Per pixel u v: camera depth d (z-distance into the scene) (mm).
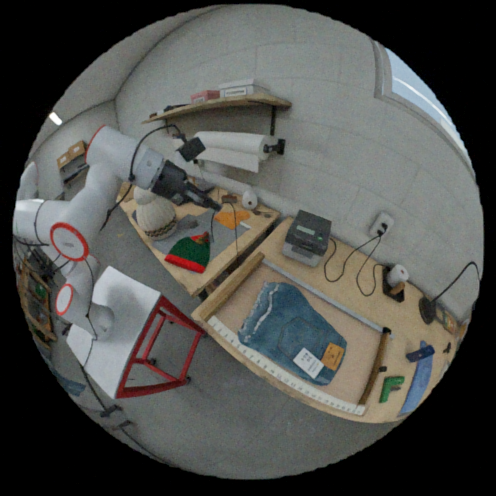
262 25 200
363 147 419
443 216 274
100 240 1869
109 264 1557
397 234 491
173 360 939
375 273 573
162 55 504
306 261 594
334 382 283
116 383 225
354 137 419
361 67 197
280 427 572
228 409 698
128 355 311
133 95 1058
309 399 265
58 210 103
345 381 277
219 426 577
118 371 259
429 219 340
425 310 366
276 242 705
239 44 341
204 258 603
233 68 470
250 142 563
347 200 592
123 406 476
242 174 910
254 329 405
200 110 763
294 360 331
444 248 307
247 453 367
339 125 428
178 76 638
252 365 349
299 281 528
